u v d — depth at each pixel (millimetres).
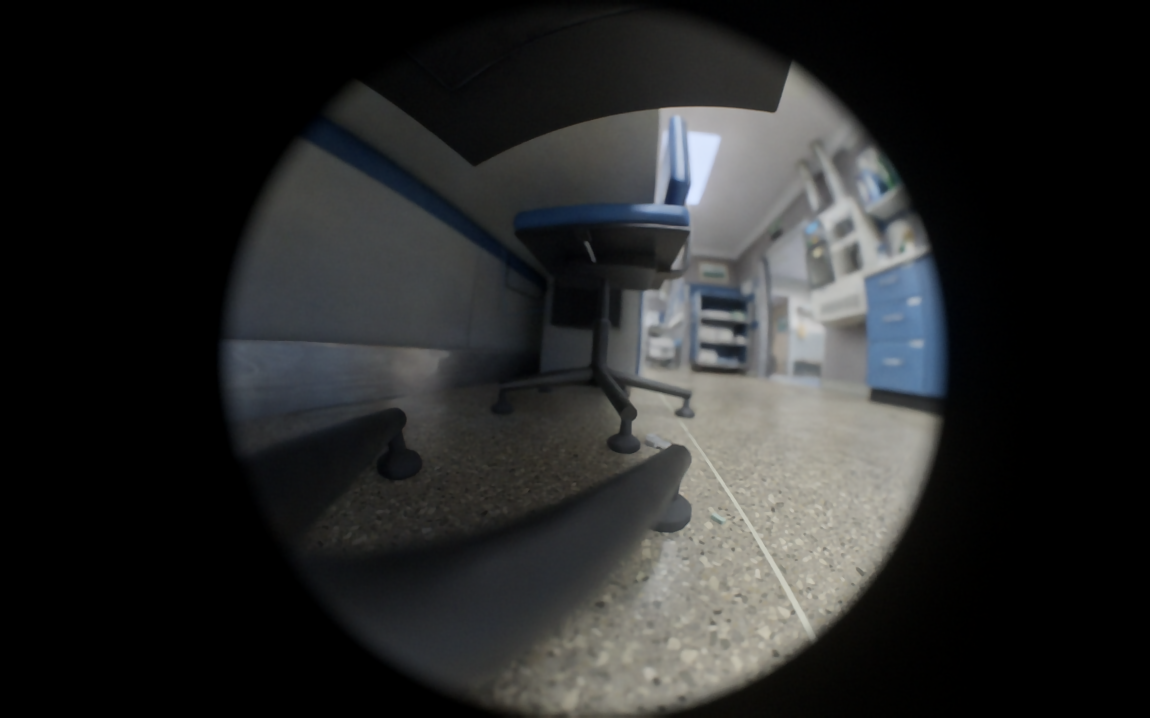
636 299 1031
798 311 3716
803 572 68
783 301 5396
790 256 2939
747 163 1451
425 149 326
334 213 239
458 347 771
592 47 70
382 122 193
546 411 567
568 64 89
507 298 1077
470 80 92
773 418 530
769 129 916
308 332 247
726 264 3655
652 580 104
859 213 631
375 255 386
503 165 447
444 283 659
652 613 77
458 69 63
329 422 233
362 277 365
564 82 110
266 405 141
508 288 1073
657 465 121
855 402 686
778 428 432
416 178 424
